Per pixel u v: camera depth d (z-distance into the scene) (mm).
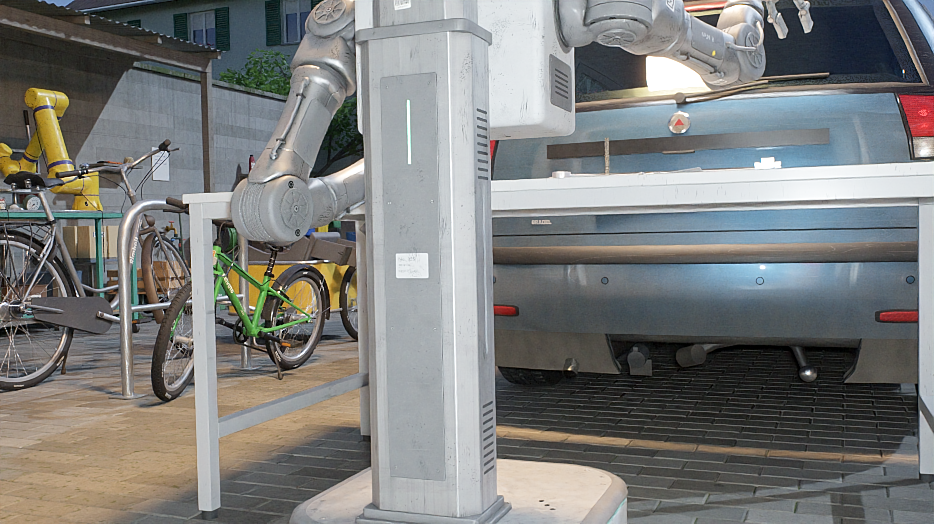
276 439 2899
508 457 2604
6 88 6866
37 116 6068
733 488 2245
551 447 2709
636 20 1265
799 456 2543
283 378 4146
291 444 2825
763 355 4568
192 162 8814
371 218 1201
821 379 3815
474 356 1172
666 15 1299
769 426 2935
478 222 1178
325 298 4593
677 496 2190
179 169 8641
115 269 7878
